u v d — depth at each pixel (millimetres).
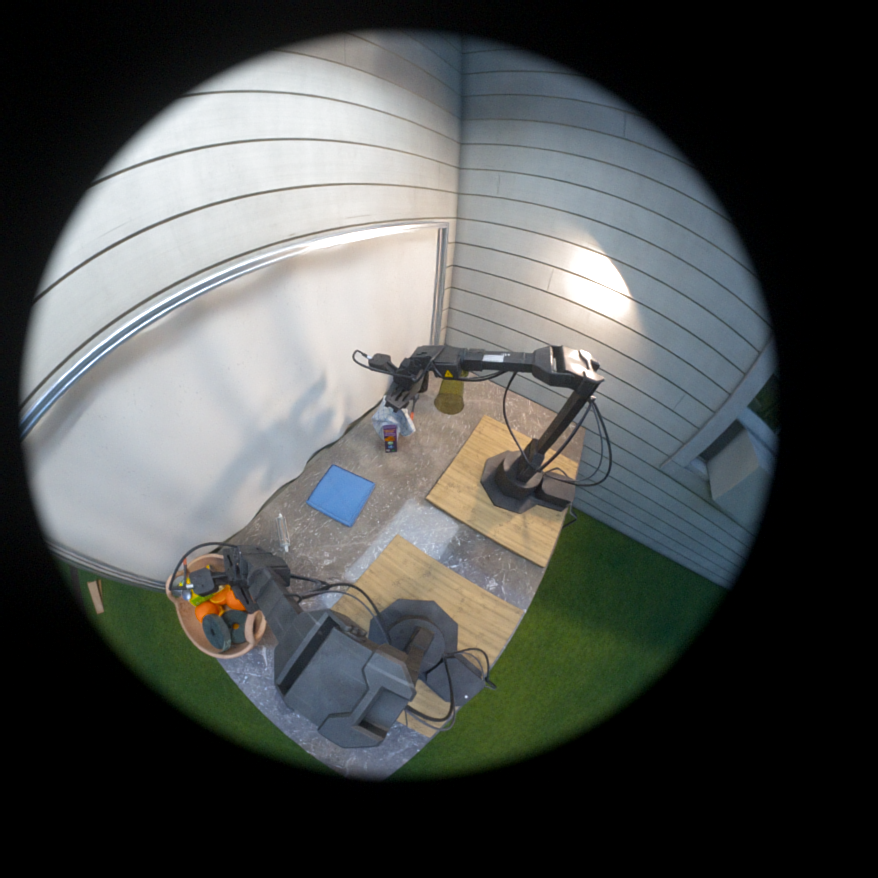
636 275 515
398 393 586
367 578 497
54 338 114
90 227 99
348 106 269
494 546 555
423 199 620
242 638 318
